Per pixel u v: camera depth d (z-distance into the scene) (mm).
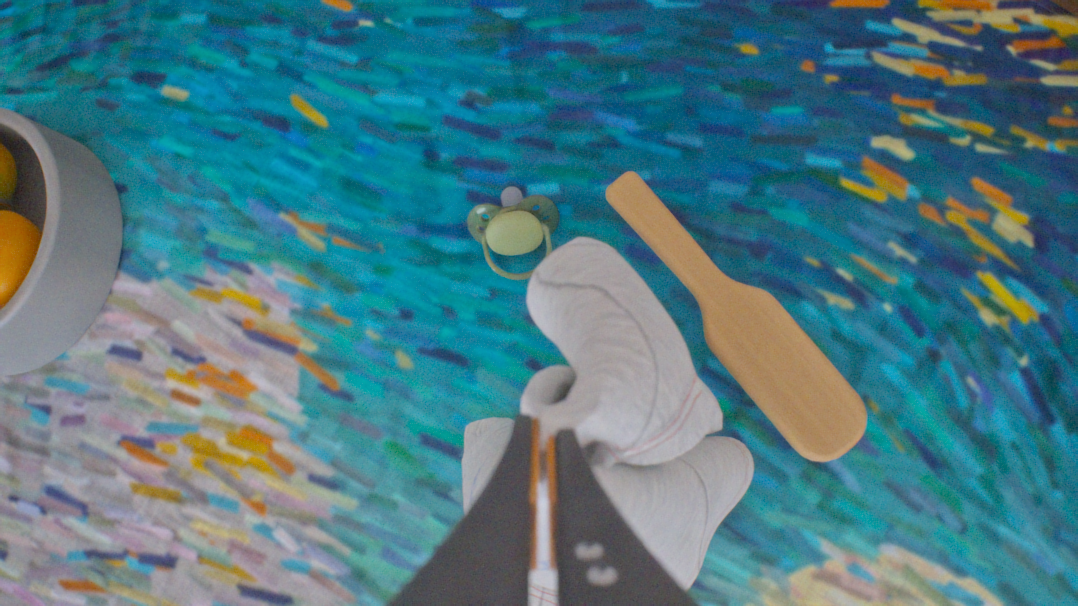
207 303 565
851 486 497
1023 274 507
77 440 558
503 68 572
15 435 564
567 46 570
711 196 539
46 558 545
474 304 544
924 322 509
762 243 530
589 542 113
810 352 479
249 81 593
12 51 627
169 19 613
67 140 566
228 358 556
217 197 579
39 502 553
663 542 283
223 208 577
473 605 97
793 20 556
